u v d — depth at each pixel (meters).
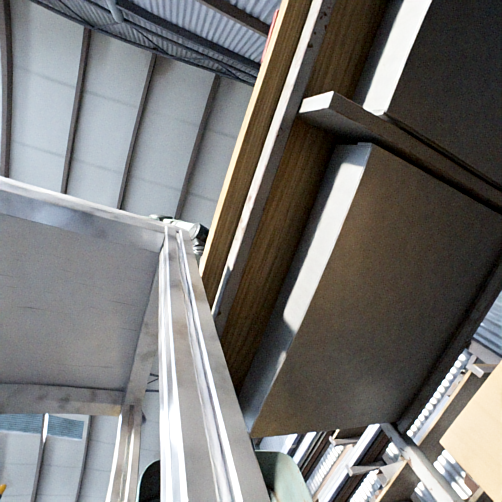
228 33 2.980
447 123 0.431
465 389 1.776
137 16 3.008
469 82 0.415
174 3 2.686
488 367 1.726
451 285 0.595
